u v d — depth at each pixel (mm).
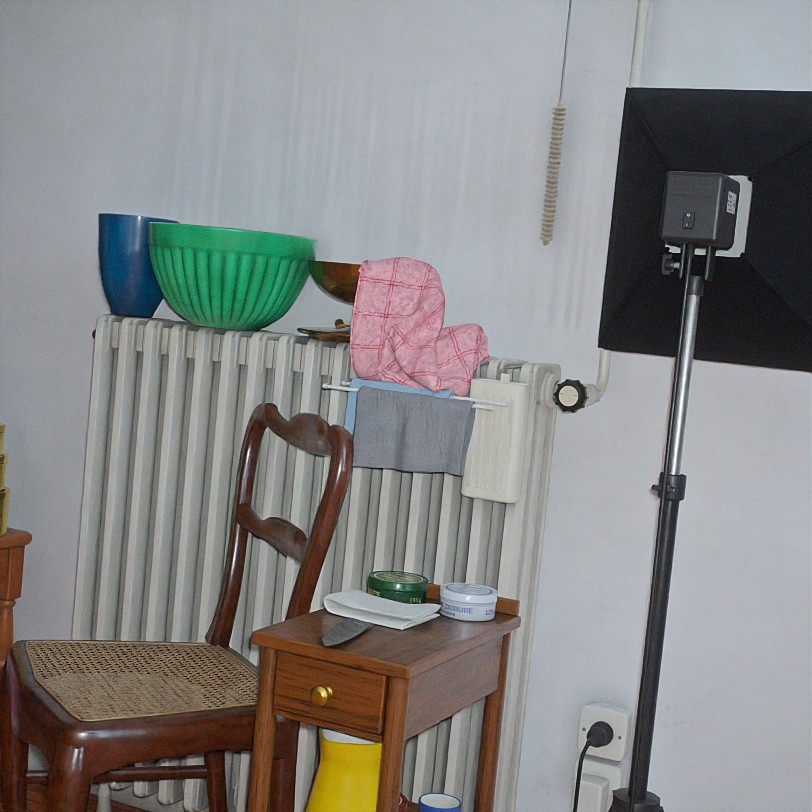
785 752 2194
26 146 2836
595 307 2311
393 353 2208
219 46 2623
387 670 1673
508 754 2257
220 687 2083
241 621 2416
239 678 2132
